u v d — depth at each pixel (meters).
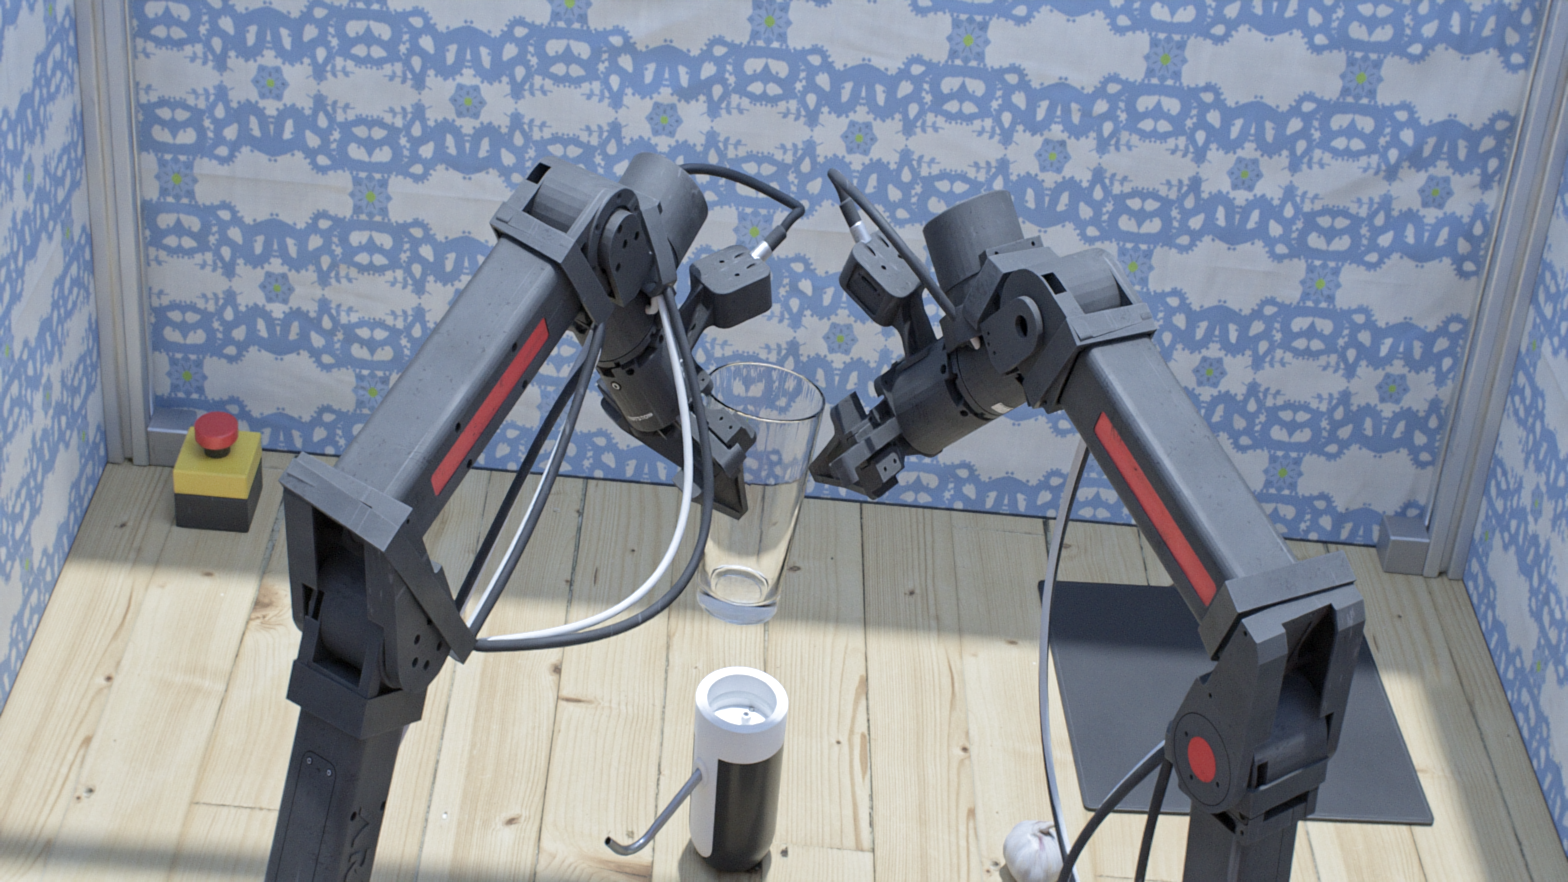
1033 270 1.397
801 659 2.047
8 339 1.848
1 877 1.751
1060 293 1.395
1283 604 1.288
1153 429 1.348
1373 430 2.206
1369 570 2.236
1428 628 2.171
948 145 2.073
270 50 2.034
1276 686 1.286
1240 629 1.275
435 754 1.905
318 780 1.386
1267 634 1.271
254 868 1.783
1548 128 2.030
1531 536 2.059
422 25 2.023
